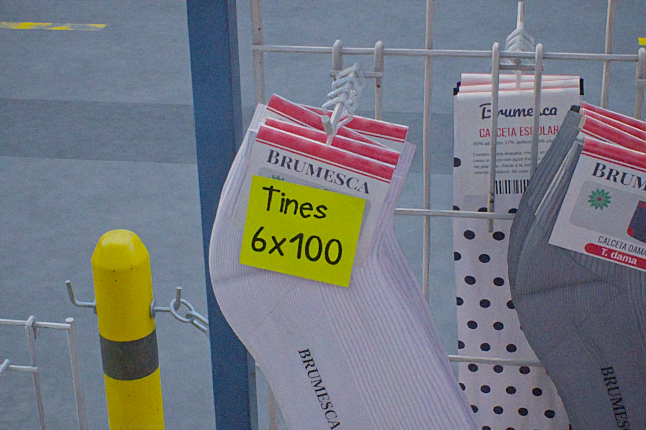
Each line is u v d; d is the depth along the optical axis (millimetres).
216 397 875
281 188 702
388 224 713
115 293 2234
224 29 764
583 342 719
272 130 696
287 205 705
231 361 861
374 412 759
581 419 738
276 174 701
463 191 798
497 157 785
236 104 793
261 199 706
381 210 703
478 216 778
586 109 702
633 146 682
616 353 717
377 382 750
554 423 859
